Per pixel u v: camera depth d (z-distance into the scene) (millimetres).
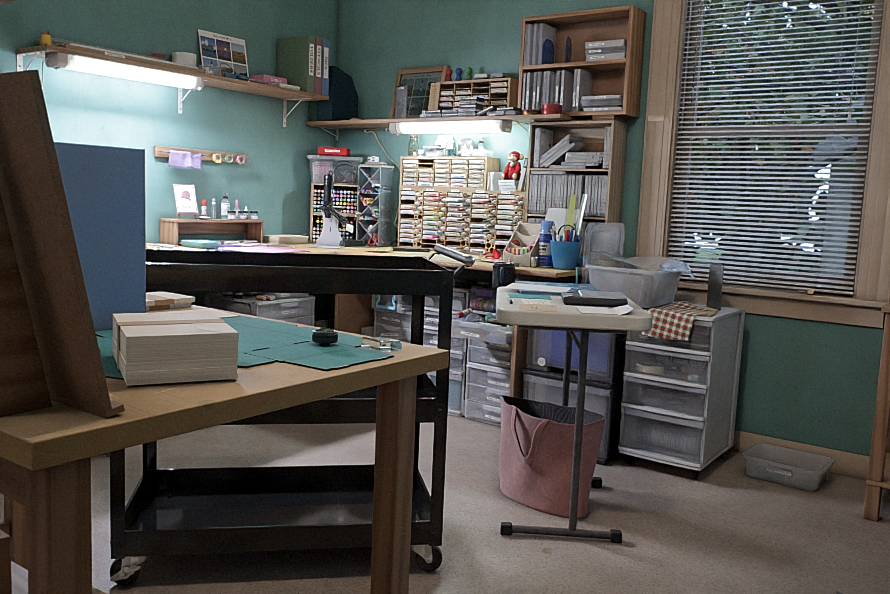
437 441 2142
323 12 4545
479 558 2322
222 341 968
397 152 4455
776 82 3290
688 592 2170
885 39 3022
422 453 3256
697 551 2433
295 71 4223
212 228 4054
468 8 4112
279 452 3192
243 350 1158
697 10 3453
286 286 2018
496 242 3944
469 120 3868
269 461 3081
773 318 3344
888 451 3065
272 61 4283
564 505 2646
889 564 2399
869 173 3087
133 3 3599
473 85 4000
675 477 3095
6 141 761
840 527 2668
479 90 4047
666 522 2648
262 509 2368
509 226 3889
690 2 3489
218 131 4047
